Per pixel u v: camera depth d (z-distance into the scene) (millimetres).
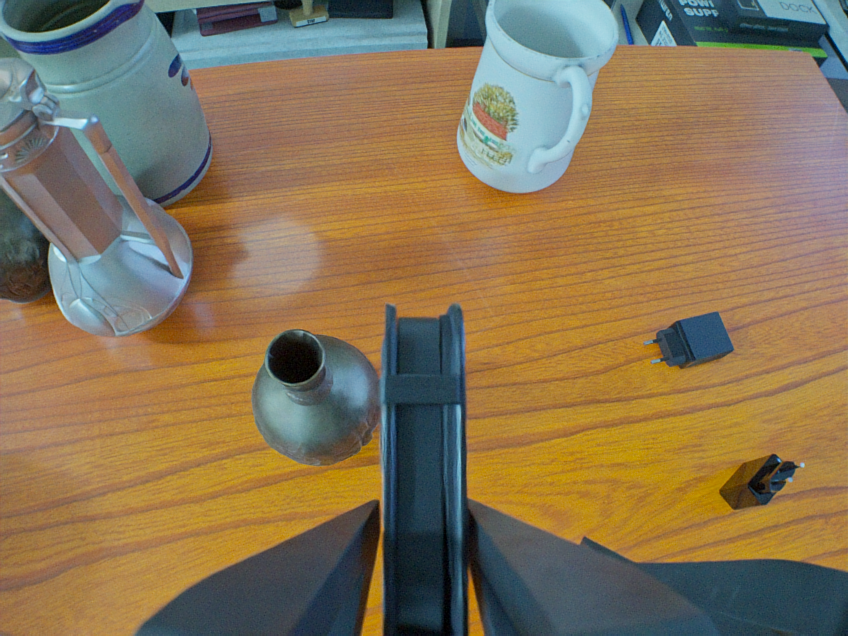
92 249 393
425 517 118
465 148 558
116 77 416
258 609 73
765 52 726
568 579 82
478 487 473
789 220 609
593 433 498
